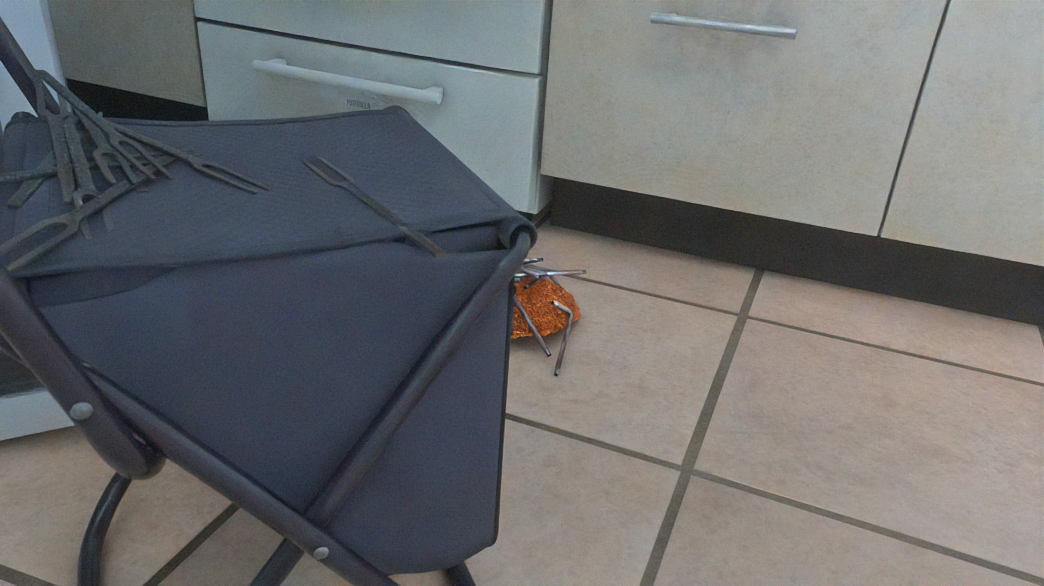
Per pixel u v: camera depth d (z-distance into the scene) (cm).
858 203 106.4
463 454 50.5
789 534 73.6
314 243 41.6
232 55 132.4
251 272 40.7
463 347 47.2
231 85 134.7
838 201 107.2
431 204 46.3
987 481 82.2
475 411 49.5
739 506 76.3
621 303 109.6
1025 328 110.4
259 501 42.3
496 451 51.9
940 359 102.3
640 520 73.8
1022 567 72.6
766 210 111.0
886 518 76.4
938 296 114.1
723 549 71.4
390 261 43.1
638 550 70.6
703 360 98.1
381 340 44.8
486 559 68.6
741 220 119.9
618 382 92.8
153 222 42.4
